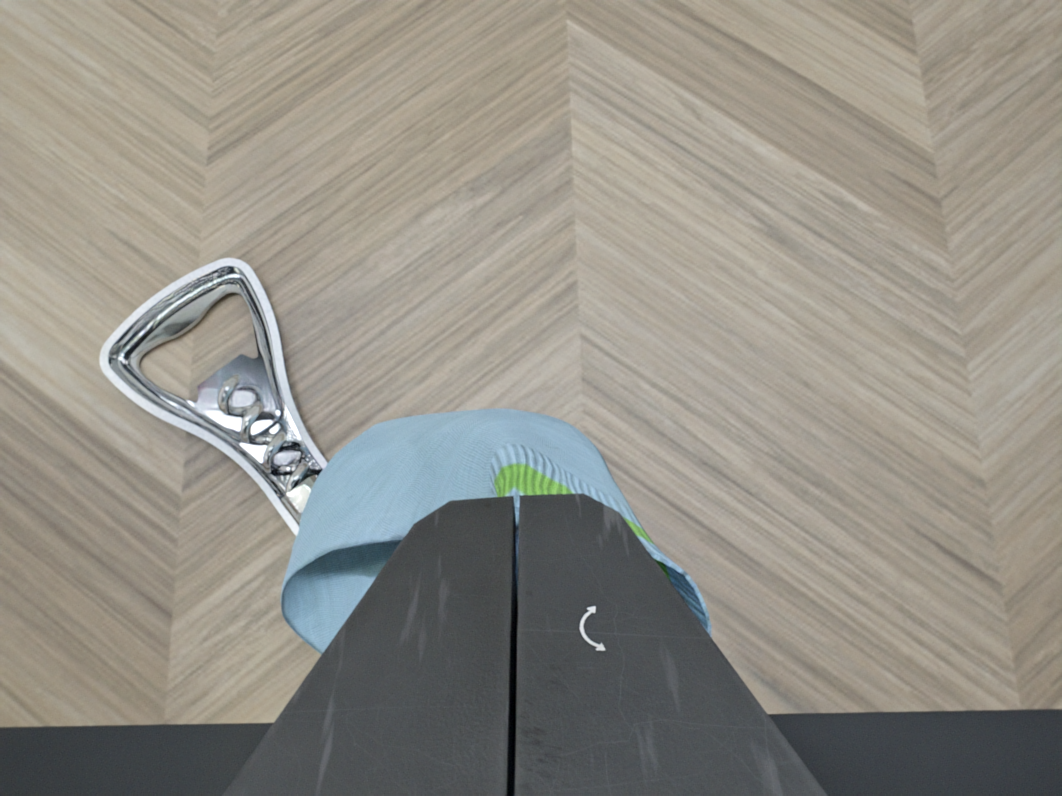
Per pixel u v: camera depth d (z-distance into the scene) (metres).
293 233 0.242
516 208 0.245
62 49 0.257
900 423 0.230
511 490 0.121
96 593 0.218
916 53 0.258
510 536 0.108
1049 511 0.225
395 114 0.252
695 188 0.247
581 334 0.236
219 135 0.250
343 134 0.250
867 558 0.221
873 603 0.218
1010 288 0.240
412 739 0.081
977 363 0.234
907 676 0.214
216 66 0.256
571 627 0.093
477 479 0.138
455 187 0.246
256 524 0.222
